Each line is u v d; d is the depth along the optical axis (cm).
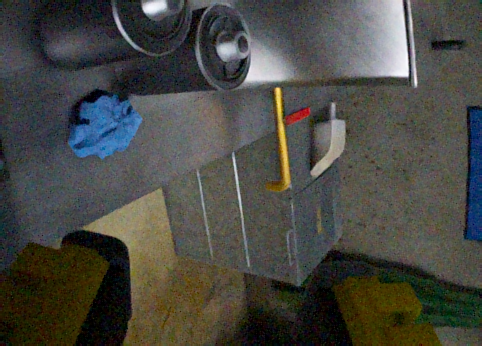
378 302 6.9
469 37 127.5
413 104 148.4
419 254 166.1
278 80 49.0
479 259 150.6
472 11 123.4
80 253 6.7
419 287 166.1
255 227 149.4
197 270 194.0
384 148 160.9
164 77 35.3
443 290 158.7
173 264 179.5
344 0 41.0
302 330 7.8
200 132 51.3
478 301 150.6
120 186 41.1
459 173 146.0
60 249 6.7
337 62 44.0
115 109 35.1
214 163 150.3
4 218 30.1
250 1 47.1
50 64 32.8
